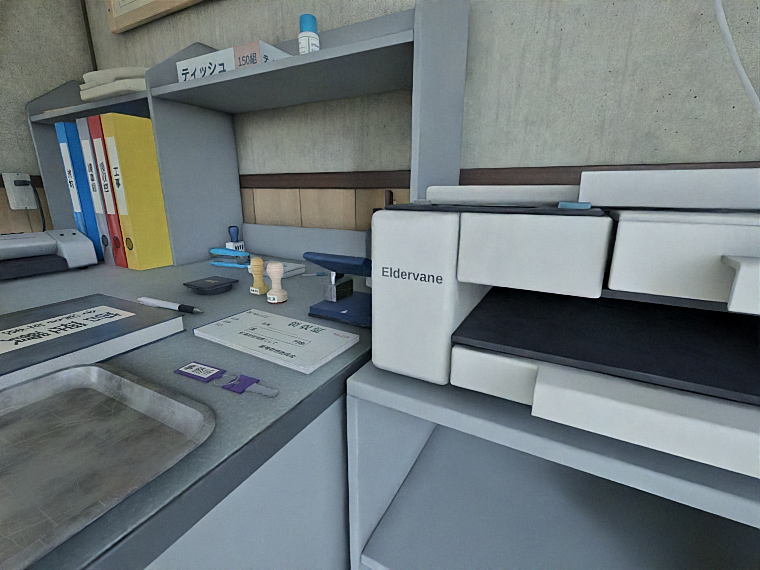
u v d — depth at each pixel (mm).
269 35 773
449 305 269
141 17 912
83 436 236
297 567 315
